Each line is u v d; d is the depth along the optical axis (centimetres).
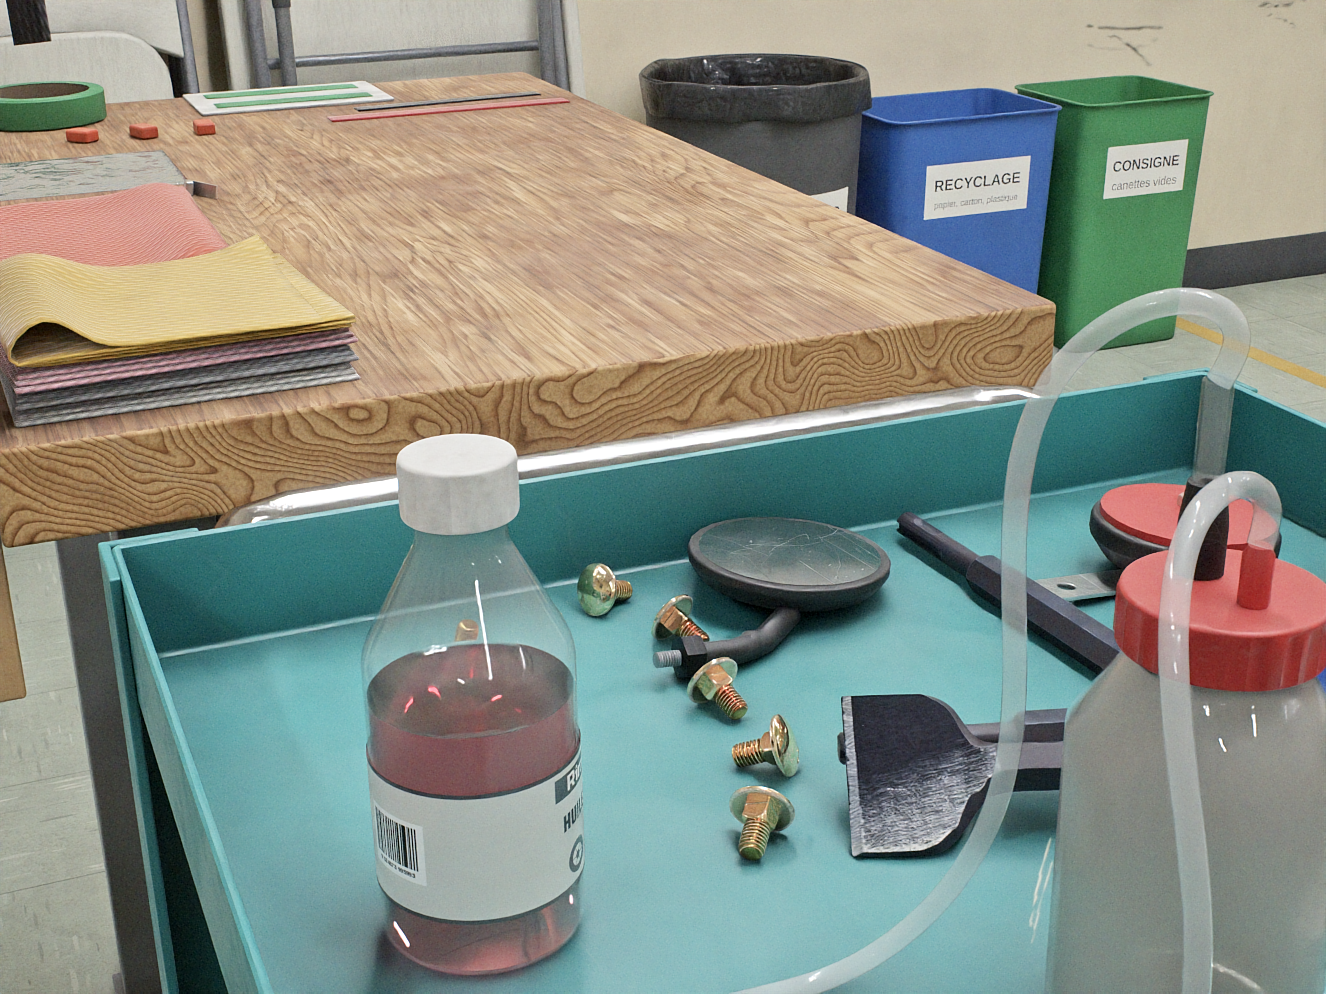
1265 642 38.5
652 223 109.4
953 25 356.2
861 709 54.3
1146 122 345.8
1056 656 64.3
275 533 65.3
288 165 127.2
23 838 201.1
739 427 79.7
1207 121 388.0
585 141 133.9
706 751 58.4
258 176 123.8
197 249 98.5
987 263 344.0
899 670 63.4
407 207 114.3
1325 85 396.9
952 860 52.4
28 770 214.8
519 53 312.0
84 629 158.1
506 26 310.3
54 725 225.0
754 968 47.8
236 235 108.0
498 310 92.1
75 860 196.8
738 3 337.1
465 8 307.1
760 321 89.7
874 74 353.2
